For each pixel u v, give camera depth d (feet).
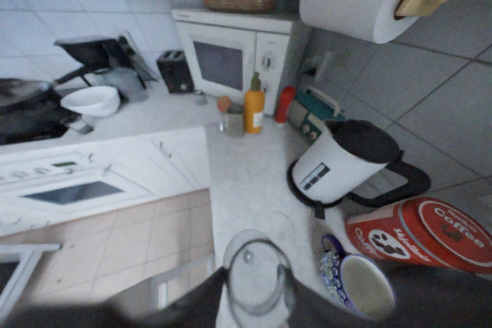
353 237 0.970
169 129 1.787
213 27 1.505
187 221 3.651
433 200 0.679
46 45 2.073
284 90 1.490
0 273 2.409
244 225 1.064
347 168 0.750
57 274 2.894
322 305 0.175
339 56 1.622
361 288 0.801
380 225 0.781
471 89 0.838
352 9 0.644
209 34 1.585
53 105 1.561
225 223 1.069
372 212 0.886
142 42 2.332
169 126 1.828
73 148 1.581
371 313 0.670
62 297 2.682
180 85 2.270
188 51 1.919
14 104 1.379
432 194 1.095
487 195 0.804
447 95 0.929
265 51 1.411
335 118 1.327
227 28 1.442
